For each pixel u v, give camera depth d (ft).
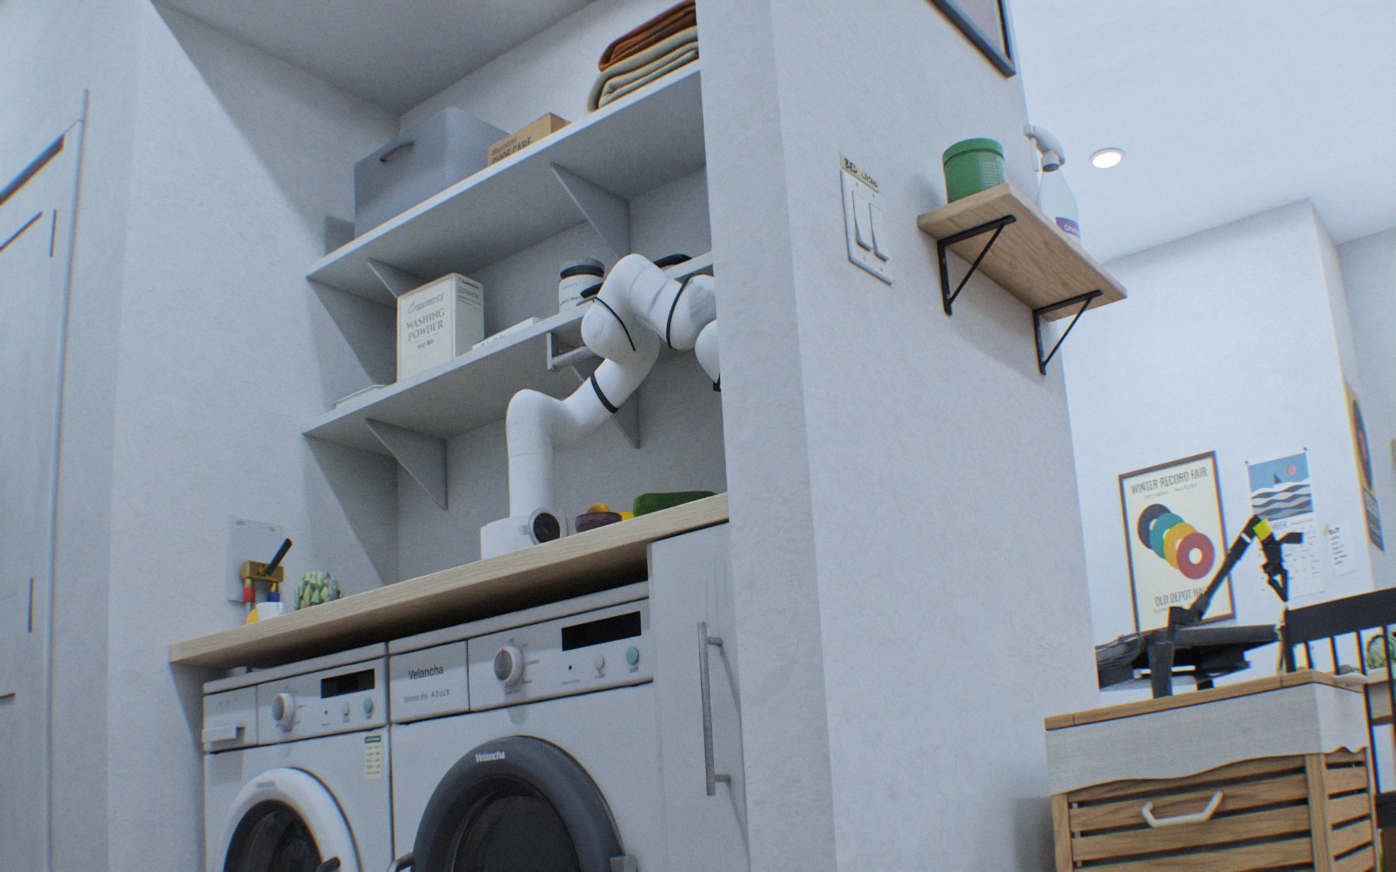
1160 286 19.849
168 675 8.757
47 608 8.983
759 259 5.535
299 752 7.980
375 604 7.459
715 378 7.122
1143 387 19.812
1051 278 7.161
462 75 11.041
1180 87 15.564
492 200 9.487
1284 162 17.467
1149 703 5.727
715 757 5.905
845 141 6.029
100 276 9.246
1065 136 16.647
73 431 9.167
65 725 8.687
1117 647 15.950
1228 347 19.042
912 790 5.457
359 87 11.045
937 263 6.605
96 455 8.878
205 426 9.378
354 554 10.311
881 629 5.476
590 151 8.952
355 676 7.712
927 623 5.819
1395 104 15.955
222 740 8.497
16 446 9.866
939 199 6.783
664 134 8.816
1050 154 7.568
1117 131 16.563
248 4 9.767
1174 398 19.476
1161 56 14.899
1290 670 10.195
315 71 10.742
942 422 6.308
